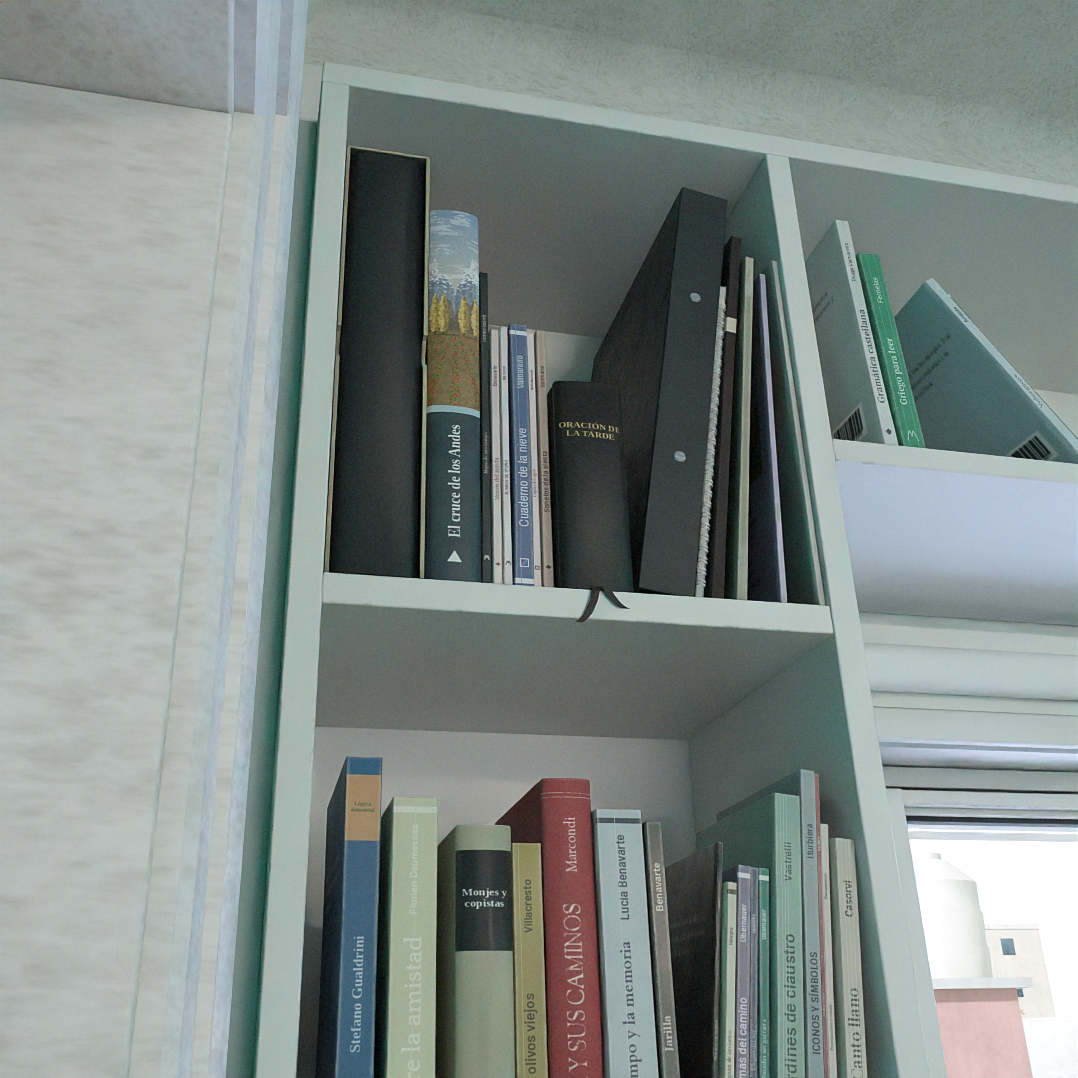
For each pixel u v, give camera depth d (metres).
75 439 0.237
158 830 0.214
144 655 0.222
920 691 1.025
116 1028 0.195
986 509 0.895
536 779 0.950
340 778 0.694
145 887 0.205
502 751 0.953
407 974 0.620
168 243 0.262
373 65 1.236
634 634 0.746
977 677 1.025
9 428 0.234
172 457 0.240
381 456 0.736
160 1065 0.199
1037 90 1.352
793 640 0.765
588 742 0.975
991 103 1.368
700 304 0.853
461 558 0.725
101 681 0.218
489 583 0.711
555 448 0.770
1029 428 0.913
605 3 1.224
